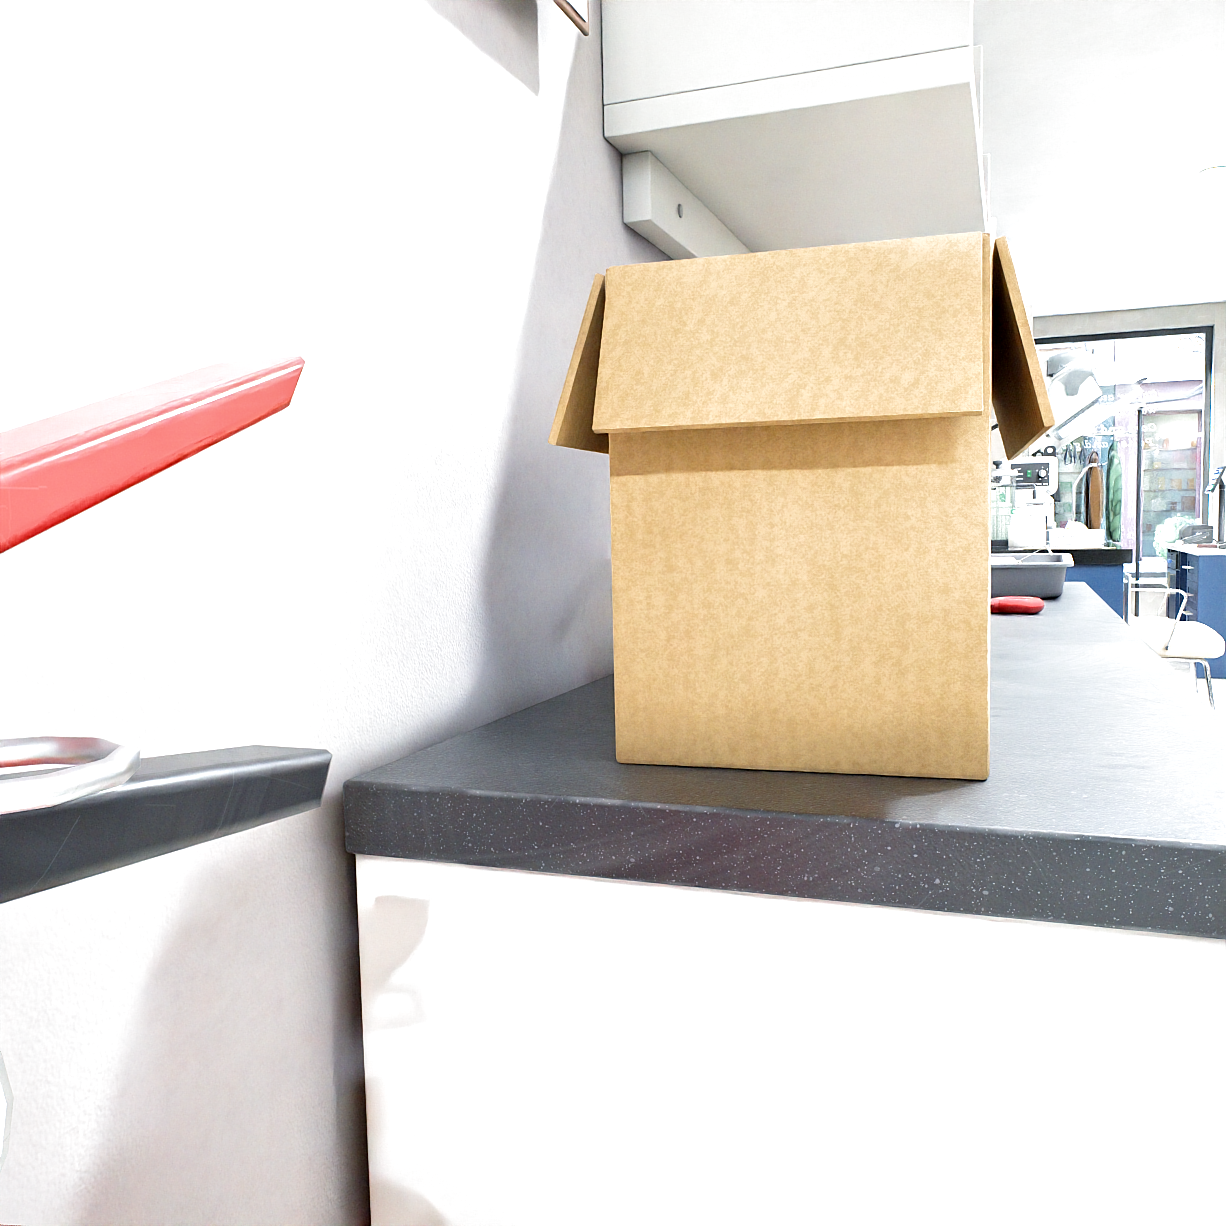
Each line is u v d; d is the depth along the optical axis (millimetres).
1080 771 347
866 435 339
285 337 351
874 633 343
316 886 369
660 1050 333
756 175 694
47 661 266
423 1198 367
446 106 450
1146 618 5103
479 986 353
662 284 346
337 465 379
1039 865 284
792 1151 321
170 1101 306
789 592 350
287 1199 355
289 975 356
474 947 352
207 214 317
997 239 325
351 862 389
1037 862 284
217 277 321
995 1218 302
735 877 313
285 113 351
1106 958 286
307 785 187
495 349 494
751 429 349
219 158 322
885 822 298
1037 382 326
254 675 338
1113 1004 287
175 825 158
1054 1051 293
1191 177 5177
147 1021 297
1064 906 283
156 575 299
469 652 472
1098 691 500
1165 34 3611
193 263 312
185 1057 311
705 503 355
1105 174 5101
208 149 317
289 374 181
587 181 598
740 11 587
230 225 326
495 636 496
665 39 603
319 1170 372
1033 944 292
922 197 750
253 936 339
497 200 494
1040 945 292
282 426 350
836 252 332
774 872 309
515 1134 353
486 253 485
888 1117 310
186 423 158
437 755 393
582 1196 346
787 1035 318
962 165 683
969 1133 302
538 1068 348
